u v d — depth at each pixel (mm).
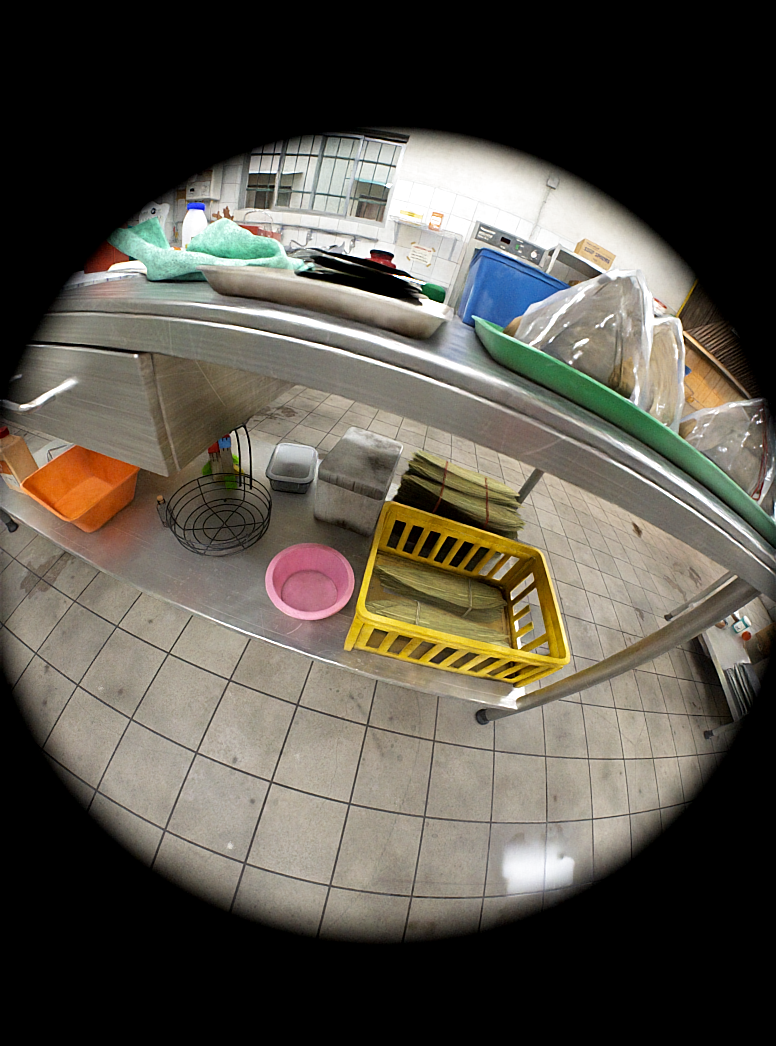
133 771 457
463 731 740
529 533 1491
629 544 1783
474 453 1983
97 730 478
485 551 903
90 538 610
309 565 734
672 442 168
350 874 446
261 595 665
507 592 846
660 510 166
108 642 624
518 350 164
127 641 647
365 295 141
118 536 644
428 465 887
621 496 168
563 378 166
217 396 276
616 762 732
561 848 532
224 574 673
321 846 477
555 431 152
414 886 446
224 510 791
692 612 303
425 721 739
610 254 1455
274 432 1512
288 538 803
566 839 551
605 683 952
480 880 468
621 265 1665
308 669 759
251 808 496
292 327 139
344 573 690
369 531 862
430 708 767
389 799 583
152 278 189
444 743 707
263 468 981
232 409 313
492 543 752
